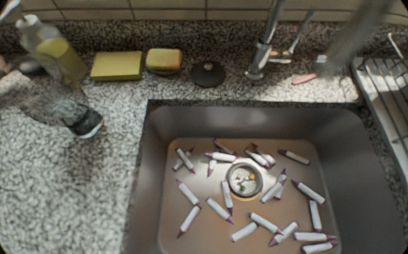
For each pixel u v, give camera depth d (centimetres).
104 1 35.6
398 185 31.1
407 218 29.0
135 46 43.3
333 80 40.3
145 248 36.6
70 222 28.0
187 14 37.8
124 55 41.3
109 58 40.9
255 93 38.9
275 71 41.6
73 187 30.4
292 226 43.5
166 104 40.5
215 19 38.6
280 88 39.4
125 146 33.6
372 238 35.4
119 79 40.0
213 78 39.7
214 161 50.9
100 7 36.7
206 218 45.9
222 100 38.5
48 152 33.2
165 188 49.3
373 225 35.4
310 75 39.7
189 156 52.4
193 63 42.9
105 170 31.6
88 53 44.8
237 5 35.8
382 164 34.2
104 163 32.2
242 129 50.8
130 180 30.8
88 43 42.7
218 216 46.1
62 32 40.1
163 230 44.7
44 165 32.1
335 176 45.9
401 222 30.0
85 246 26.5
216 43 42.1
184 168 51.7
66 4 36.2
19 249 26.2
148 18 38.7
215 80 39.5
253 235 44.1
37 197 29.7
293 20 38.2
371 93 38.3
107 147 33.6
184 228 43.5
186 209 46.9
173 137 54.6
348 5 35.2
